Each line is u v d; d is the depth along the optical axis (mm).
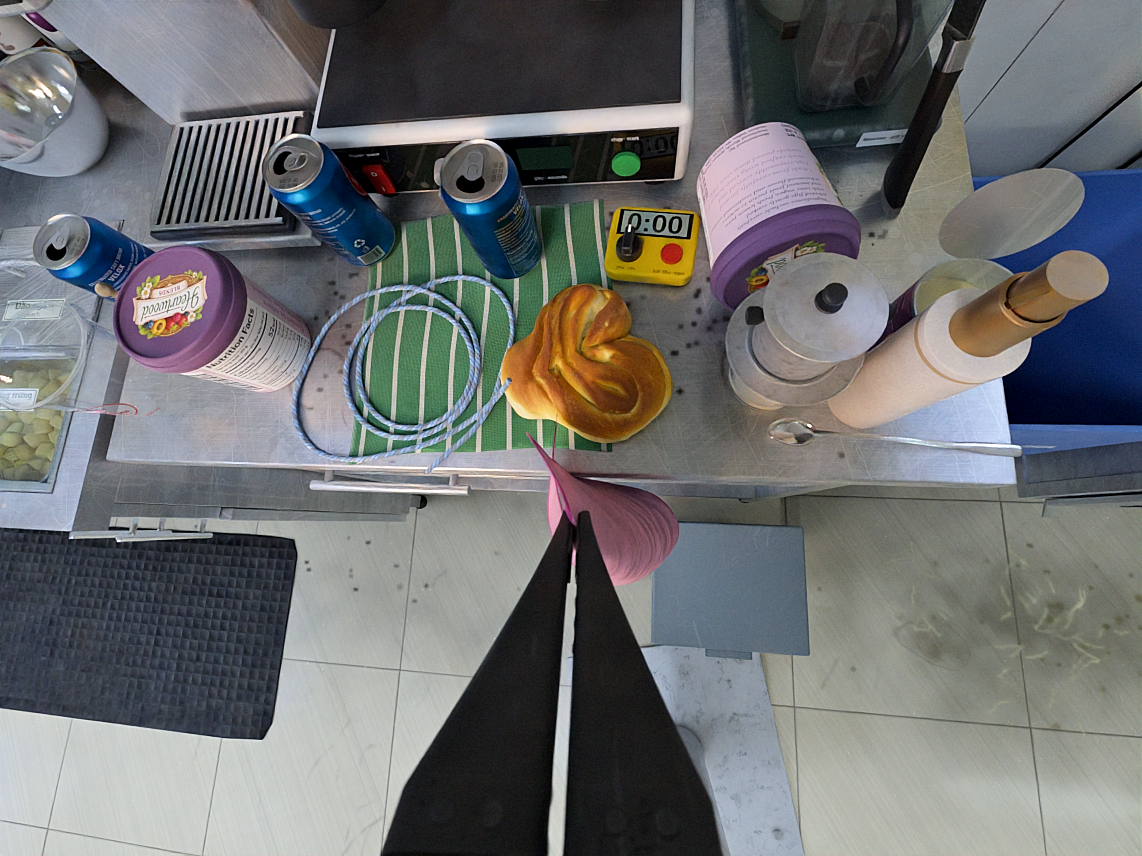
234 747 1268
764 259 348
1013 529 1116
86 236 404
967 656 1076
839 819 1048
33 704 1369
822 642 1124
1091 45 623
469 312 470
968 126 757
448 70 412
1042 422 875
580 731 104
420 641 1257
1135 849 965
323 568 1336
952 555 1123
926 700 1071
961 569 1114
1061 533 1100
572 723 107
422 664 1244
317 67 485
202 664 1322
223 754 1269
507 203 366
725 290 375
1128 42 617
